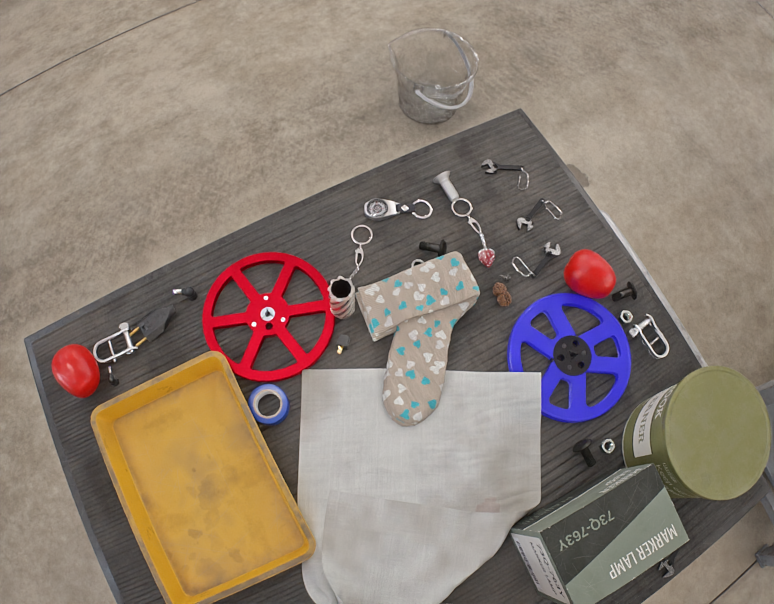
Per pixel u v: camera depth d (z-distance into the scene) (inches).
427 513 25.52
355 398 27.65
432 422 27.28
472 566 24.16
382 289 29.18
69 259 72.15
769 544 59.07
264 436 26.84
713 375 23.03
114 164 78.09
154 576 22.58
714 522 25.27
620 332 28.77
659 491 20.84
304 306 28.95
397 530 25.23
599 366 28.05
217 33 88.43
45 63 86.53
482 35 89.34
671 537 20.09
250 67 85.33
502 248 30.96
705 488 21.09
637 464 25.08
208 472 25.94
